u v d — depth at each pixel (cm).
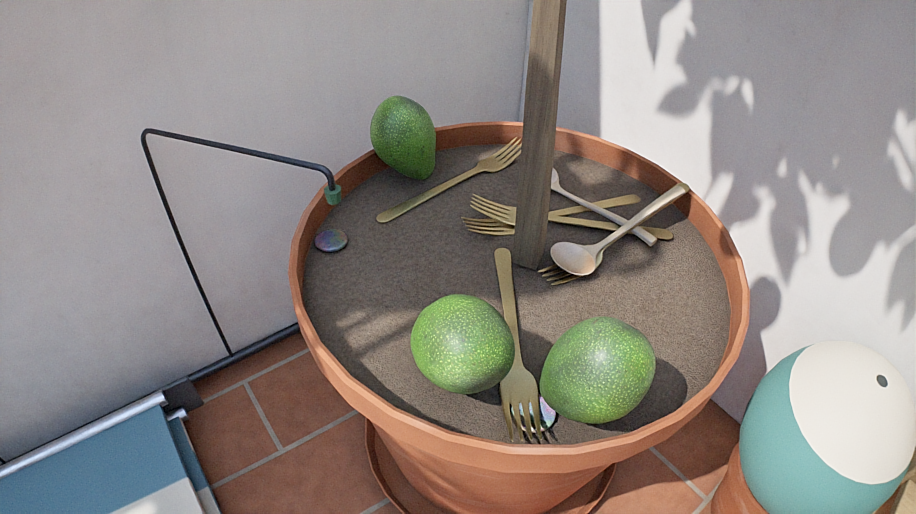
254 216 64.8
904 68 33.2
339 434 68.8
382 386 36.6
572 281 44.5
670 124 60.6
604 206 52.2
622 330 28.4
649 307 42.1
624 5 58.4
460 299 32.6
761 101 48.6
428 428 31.1
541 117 35.5
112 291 56.8
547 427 33.5
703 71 53.4
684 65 55.2
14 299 47.9
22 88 38.1
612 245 48.0
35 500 47.7
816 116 43.6
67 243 49.7
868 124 38.8
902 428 33.1
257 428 68.8
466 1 65.4
